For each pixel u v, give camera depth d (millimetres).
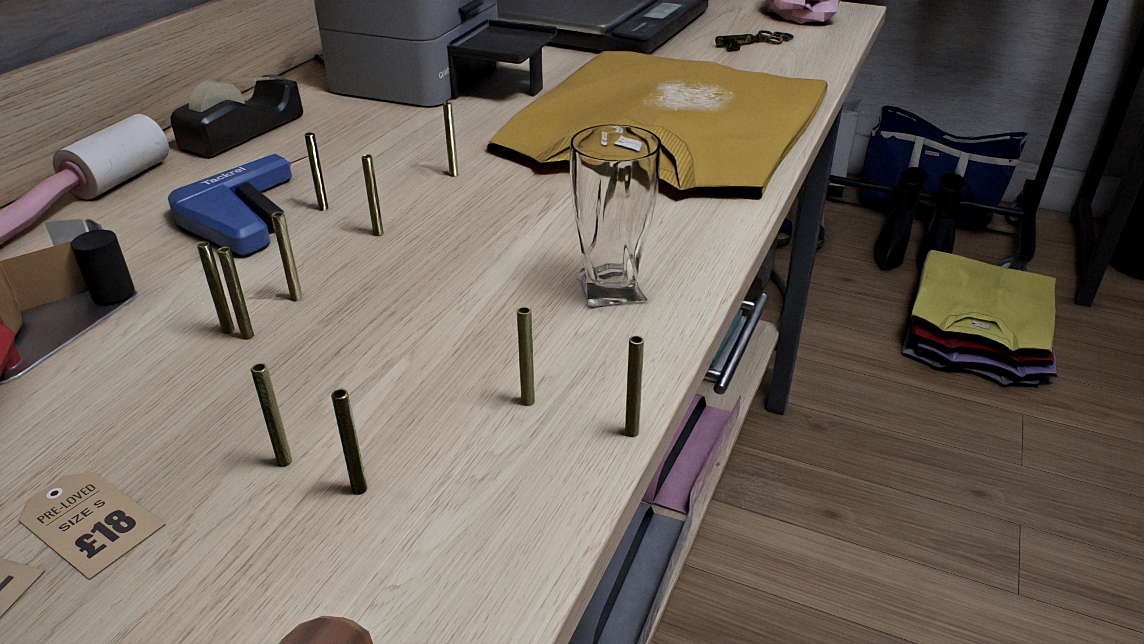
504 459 565
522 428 590
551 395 618
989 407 1966
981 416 1940
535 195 877
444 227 822
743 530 1668
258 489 542
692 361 651
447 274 752
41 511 525
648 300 719
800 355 2126
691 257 776
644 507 1358
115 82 937
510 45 1082
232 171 861
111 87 934
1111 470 1799
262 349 663
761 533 1662
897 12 2652
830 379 2049
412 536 512
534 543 507
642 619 1244
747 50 1262
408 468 558
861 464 1815
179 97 1022
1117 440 1875
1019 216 2483
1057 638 1469
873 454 1840
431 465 560
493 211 848
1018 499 1733
